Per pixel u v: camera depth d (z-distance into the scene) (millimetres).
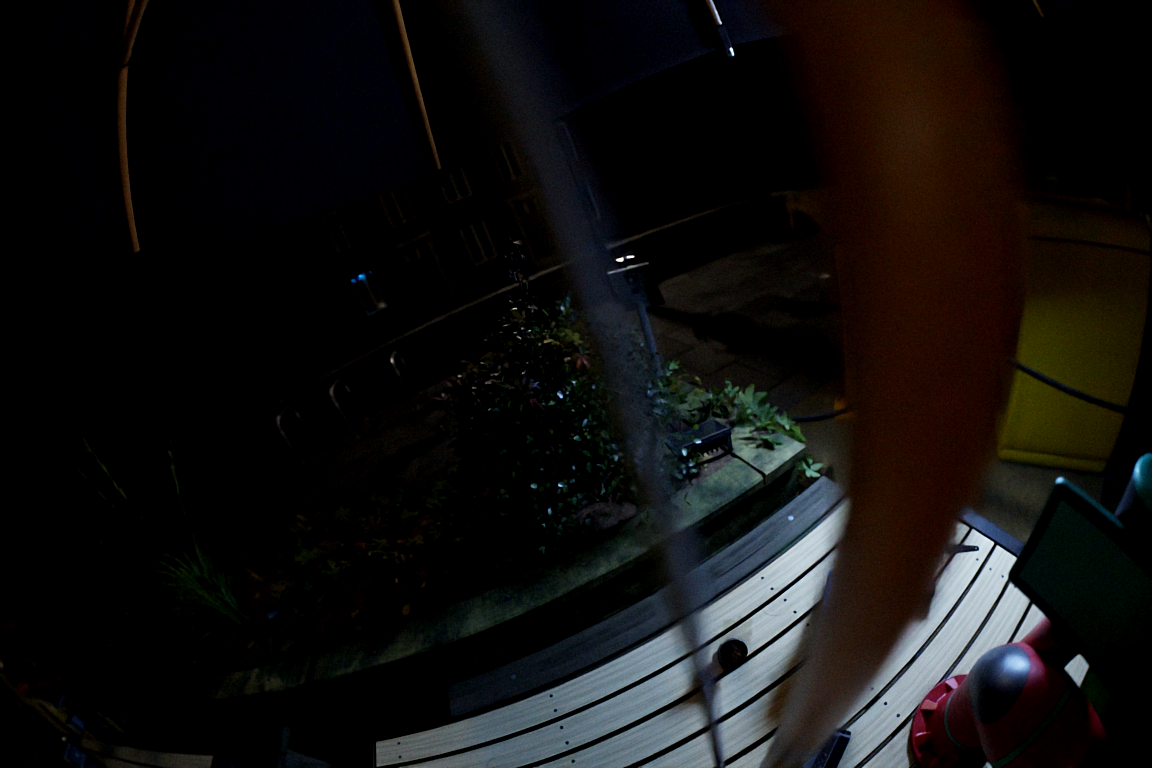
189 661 1090
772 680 547
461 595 1176
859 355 54
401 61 596
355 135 712
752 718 497
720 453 1362
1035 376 661
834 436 1944
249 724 986
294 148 601
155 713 835
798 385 2522
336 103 579
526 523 1104
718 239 6749
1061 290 626
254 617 1278
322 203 841
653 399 1186
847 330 57
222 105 377
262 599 1452
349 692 1030
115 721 766
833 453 1842
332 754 1155
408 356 5915
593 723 609
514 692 983
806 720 116
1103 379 494
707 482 1244
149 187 377
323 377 5598
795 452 1179
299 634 1188
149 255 487
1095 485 540
